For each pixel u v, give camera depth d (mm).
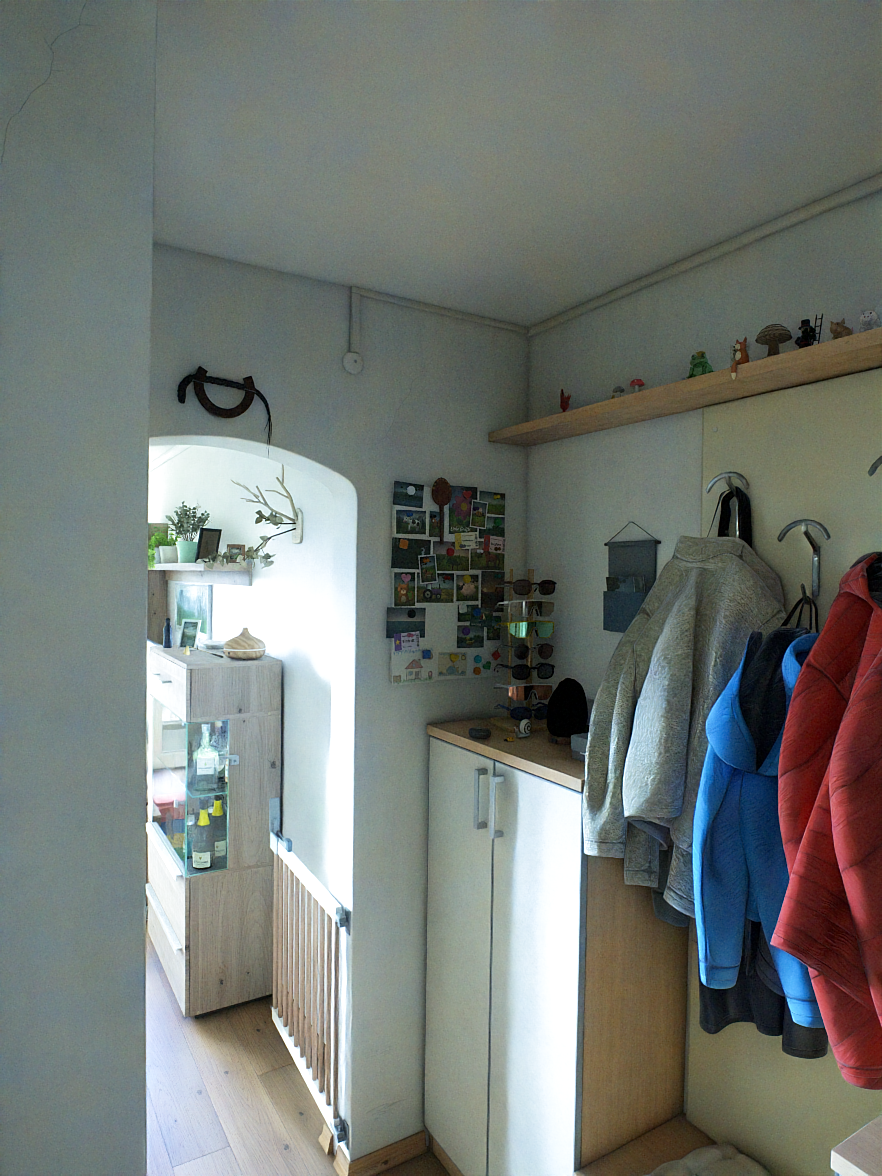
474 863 2015
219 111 1280
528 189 1532
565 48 1114
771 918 1346
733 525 1720
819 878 1206
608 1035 1704
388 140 1364
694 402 1761
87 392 687
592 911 1669
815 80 1171
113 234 696
